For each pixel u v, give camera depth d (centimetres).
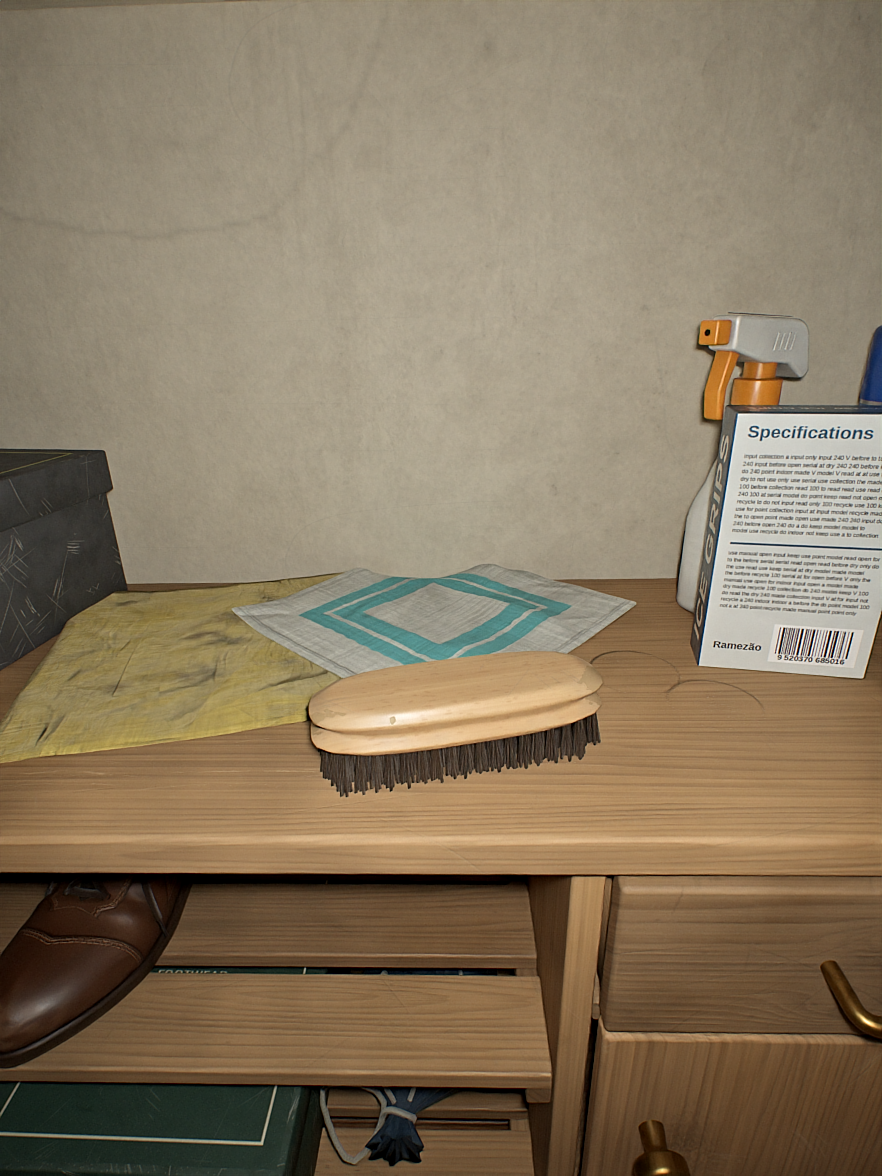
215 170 51.9
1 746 37.5
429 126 50.4
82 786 34.4
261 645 48.8
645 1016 34.2
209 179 52.1
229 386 58.3
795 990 33.1
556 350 56.5
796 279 53.9
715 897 30.8
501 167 51.3
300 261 54.3
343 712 32.3
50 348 57.4
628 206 52.1
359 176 51.8
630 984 33.3
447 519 62.7
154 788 34.1
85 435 60.4
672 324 55.4
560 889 36.3
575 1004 36.3
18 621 47.4
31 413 59.7
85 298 55.8
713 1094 36.6
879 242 52.7
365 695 33.6
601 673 44.2
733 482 39.6
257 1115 43.0
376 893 52.3
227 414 59.3
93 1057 41.0
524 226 52.9
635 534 62.8
